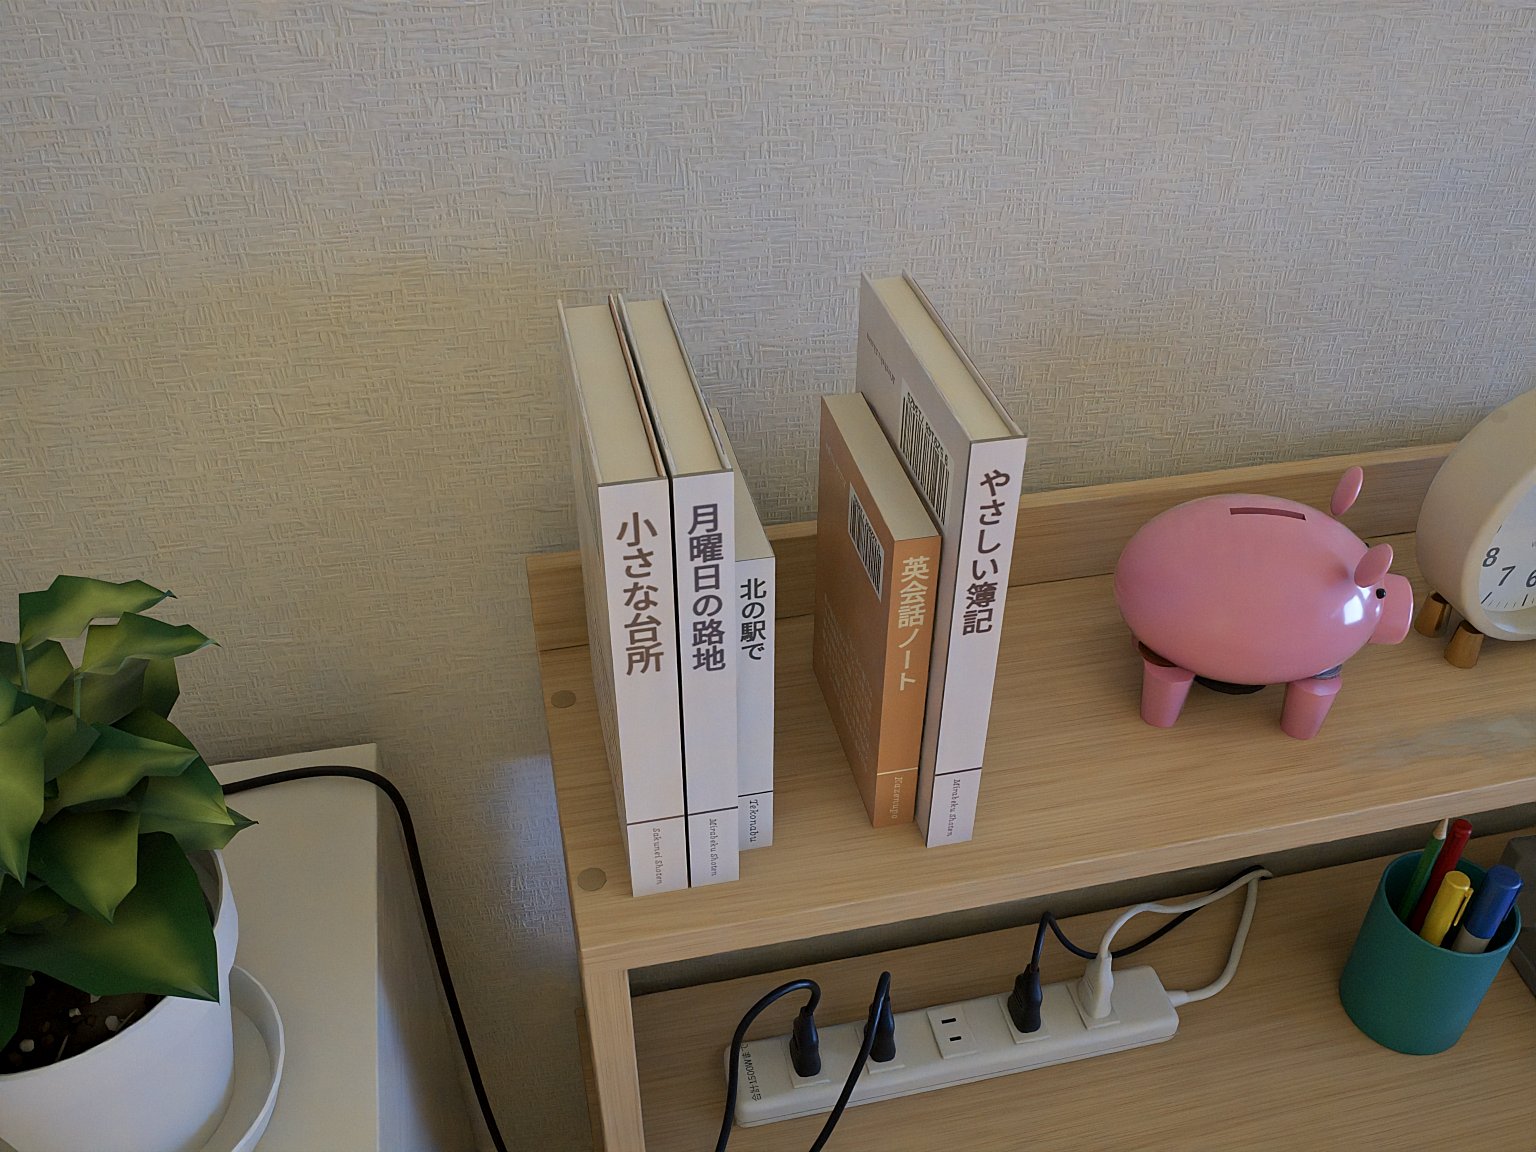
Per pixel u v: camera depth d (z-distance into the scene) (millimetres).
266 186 547
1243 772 605
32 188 527
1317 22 602
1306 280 685
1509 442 600
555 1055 935
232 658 681
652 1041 840
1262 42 603
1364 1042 839
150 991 395
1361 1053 833
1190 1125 796
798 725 628
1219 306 683
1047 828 579
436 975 858
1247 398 722
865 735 570
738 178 589
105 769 426
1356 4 601
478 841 795
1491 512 598
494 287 594
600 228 589
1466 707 639
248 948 600
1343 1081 818
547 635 662
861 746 580
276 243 562
